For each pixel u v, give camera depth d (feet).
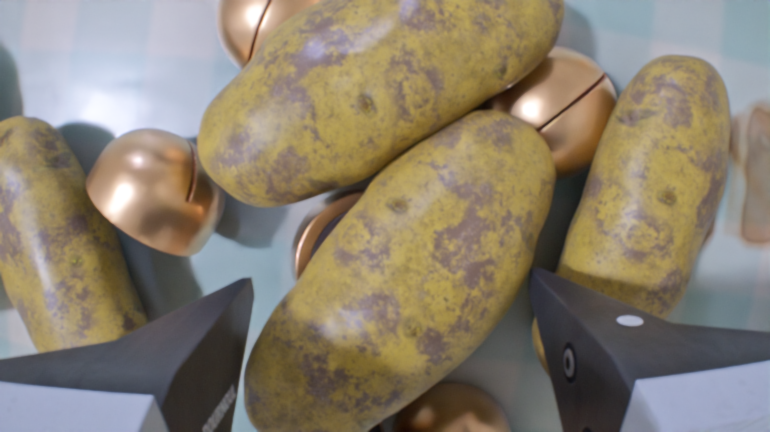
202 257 0.570
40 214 0.453
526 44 0.416
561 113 0.479
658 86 0.431
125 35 0.547
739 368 0.240
